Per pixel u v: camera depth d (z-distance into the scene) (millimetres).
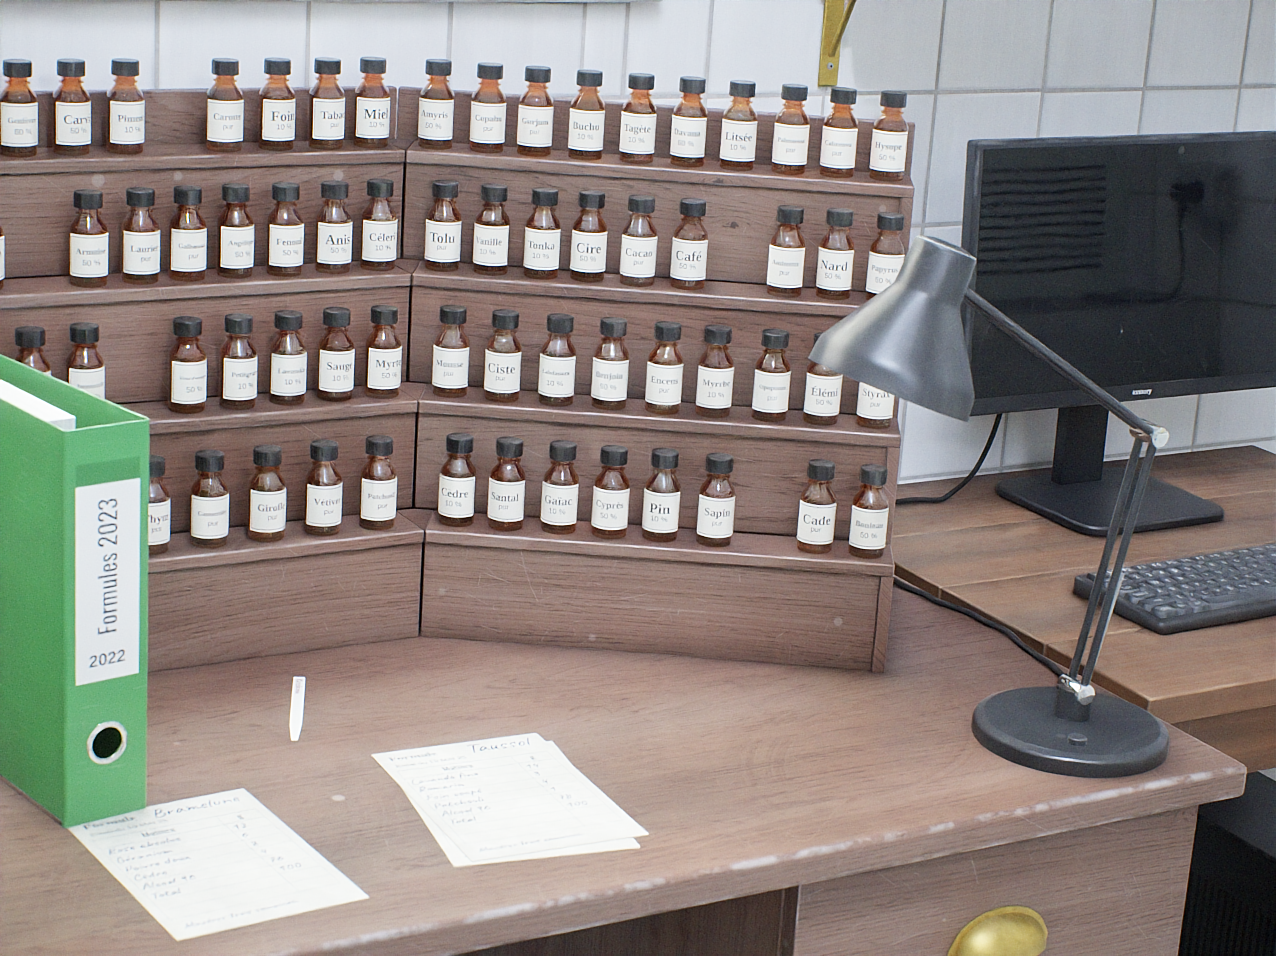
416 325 2372
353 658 2265
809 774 2080
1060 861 2124
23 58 2275
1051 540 2736
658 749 2110
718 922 2097
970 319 2668
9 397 1921
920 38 2760
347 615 2284
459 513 2303
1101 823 2091
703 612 2311
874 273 2352
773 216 2391
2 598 1917
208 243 2315
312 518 2253
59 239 2244
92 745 1977
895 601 2510
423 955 1785
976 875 2079
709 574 2300
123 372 2243
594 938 2295
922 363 1934
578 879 1865
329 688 2193
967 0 2776
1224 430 3160
